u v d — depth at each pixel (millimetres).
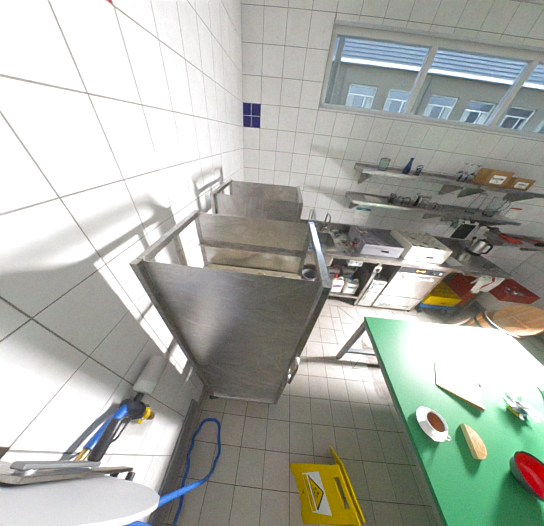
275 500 1087
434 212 1892
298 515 1046
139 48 502
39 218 337
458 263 2004
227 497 1080
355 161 1894
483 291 1999
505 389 1030
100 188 451
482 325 1925
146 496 240
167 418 933
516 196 1851
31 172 316
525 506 666
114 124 464
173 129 714
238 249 855
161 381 844
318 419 1450
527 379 1088
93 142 418
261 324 633
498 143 1657
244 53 1434
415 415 898
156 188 665
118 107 467
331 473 880
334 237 2256
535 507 665
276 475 1176
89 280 452
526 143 1632
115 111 461
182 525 980
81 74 371
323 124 1709
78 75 366
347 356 1916
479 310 2652
